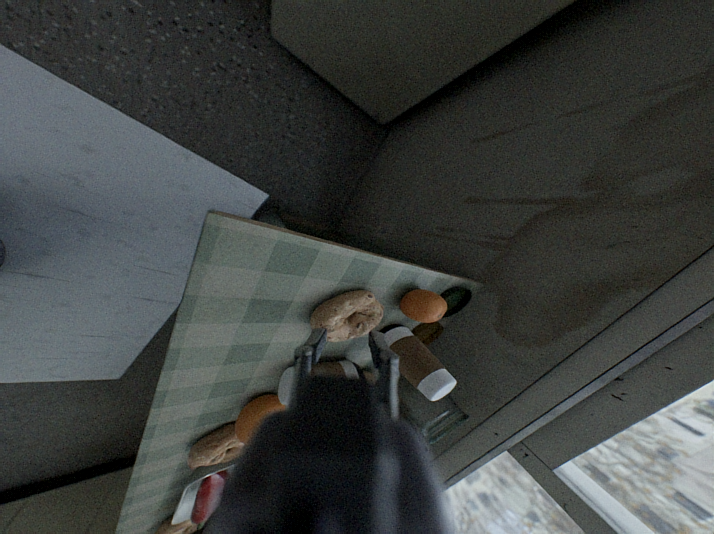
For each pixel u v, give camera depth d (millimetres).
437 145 578
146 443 204
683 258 196
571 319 245
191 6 515
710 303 181
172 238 264
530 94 388
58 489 1157
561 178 301
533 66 402
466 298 320
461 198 445
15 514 1042
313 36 525
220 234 123
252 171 768
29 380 289
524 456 250
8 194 190
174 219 254
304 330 208
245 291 153
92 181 207
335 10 442
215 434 232
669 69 245
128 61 522
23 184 190
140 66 534
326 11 451
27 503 1083
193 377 180
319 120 766
